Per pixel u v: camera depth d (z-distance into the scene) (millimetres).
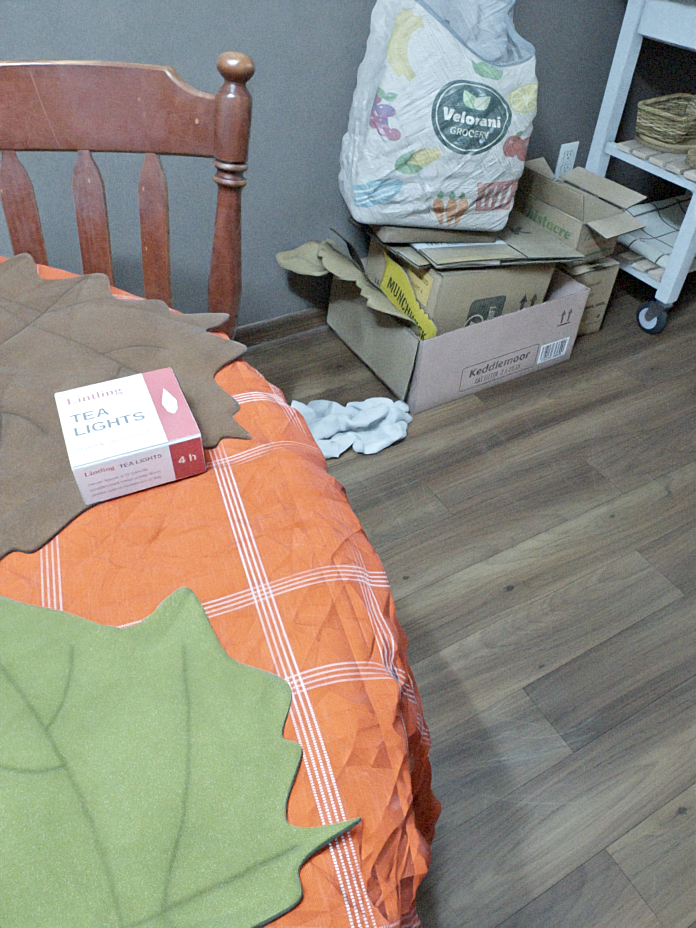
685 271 1862
